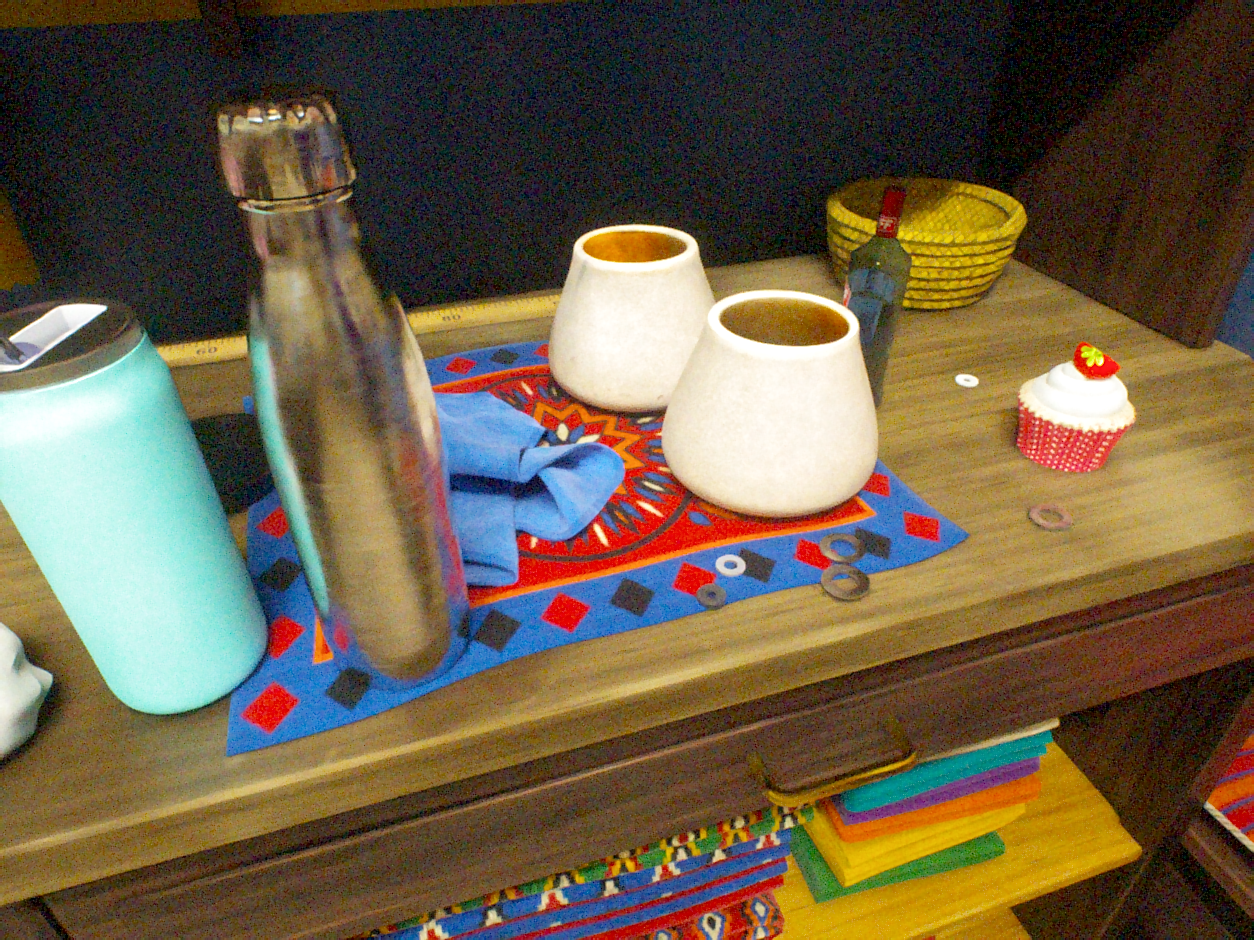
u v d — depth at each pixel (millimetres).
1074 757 892
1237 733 707
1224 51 614
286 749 374
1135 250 715
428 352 694
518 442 538
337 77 656
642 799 480
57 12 582
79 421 301
